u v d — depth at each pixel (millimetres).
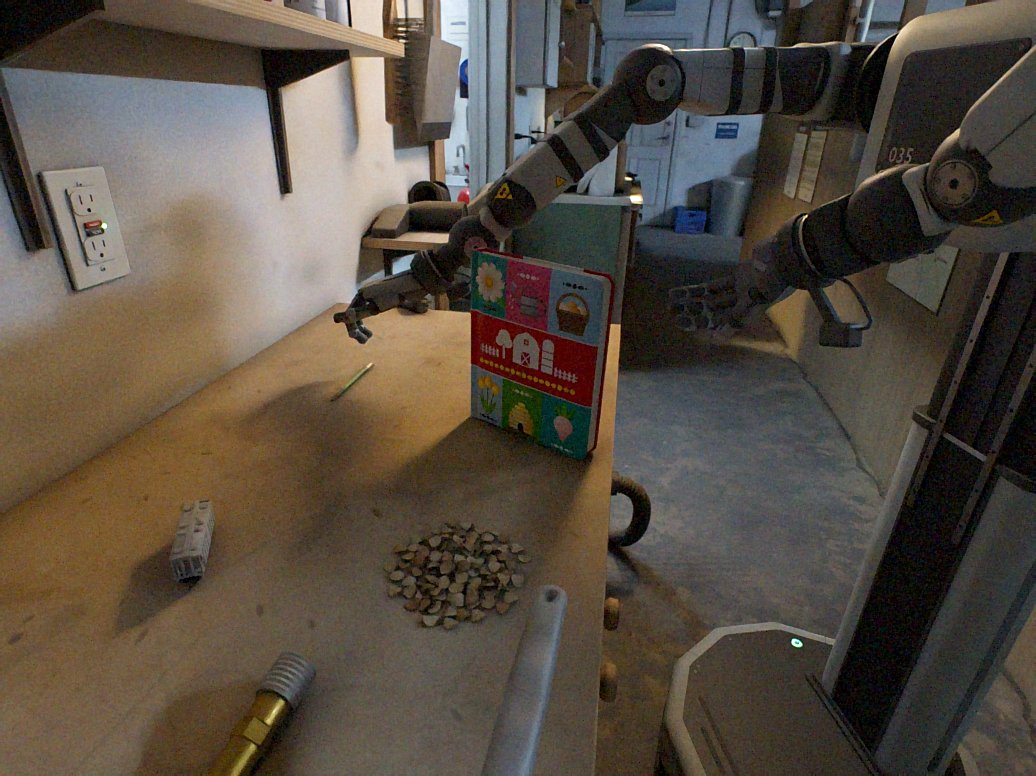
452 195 3284
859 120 710
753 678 1119
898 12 5563
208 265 761
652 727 1279
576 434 610
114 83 598
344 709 360
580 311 556
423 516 533
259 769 326
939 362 1842
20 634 407
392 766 329
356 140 1138
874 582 945
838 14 3261
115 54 596
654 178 6881
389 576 462
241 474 589
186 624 417
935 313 1884
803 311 3213
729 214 6443
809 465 2256
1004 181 324
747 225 4868
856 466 2255
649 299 4262
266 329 903
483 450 637
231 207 795
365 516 532
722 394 2821
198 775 323
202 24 590
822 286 474
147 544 493
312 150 984
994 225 357
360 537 505
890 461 2091
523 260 605
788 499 2052
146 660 389
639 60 685
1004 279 716
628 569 1723
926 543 842
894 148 640
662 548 1809
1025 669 1363
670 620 1551
